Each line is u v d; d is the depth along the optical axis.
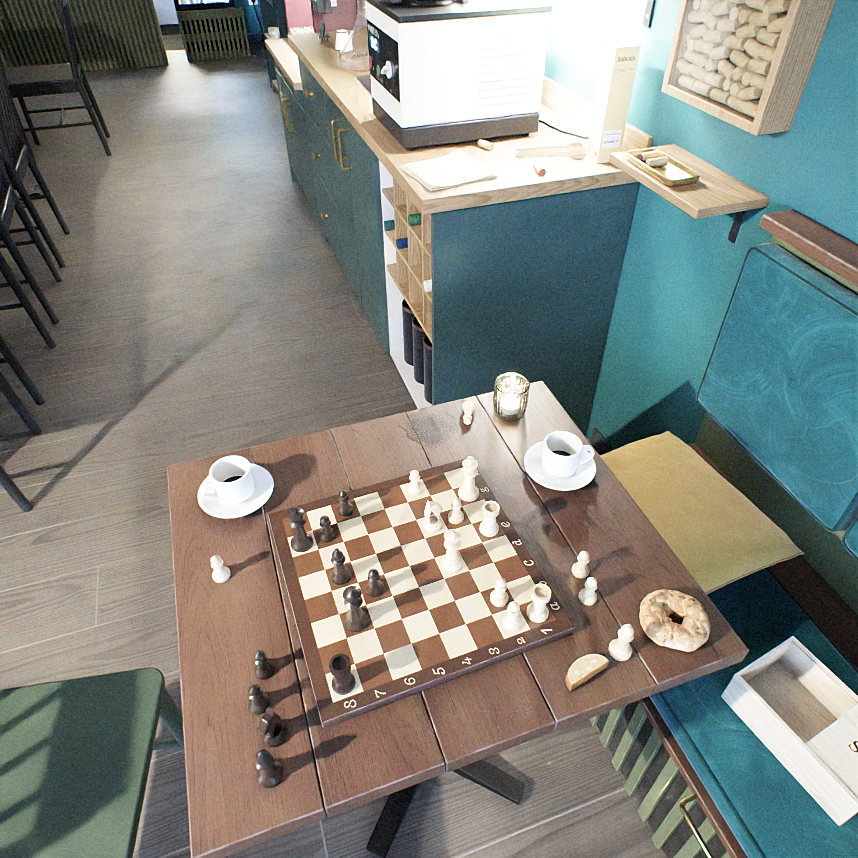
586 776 1.423
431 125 1.653
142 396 2.392
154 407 2.346
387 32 1.570
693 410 1.648
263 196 3.727
